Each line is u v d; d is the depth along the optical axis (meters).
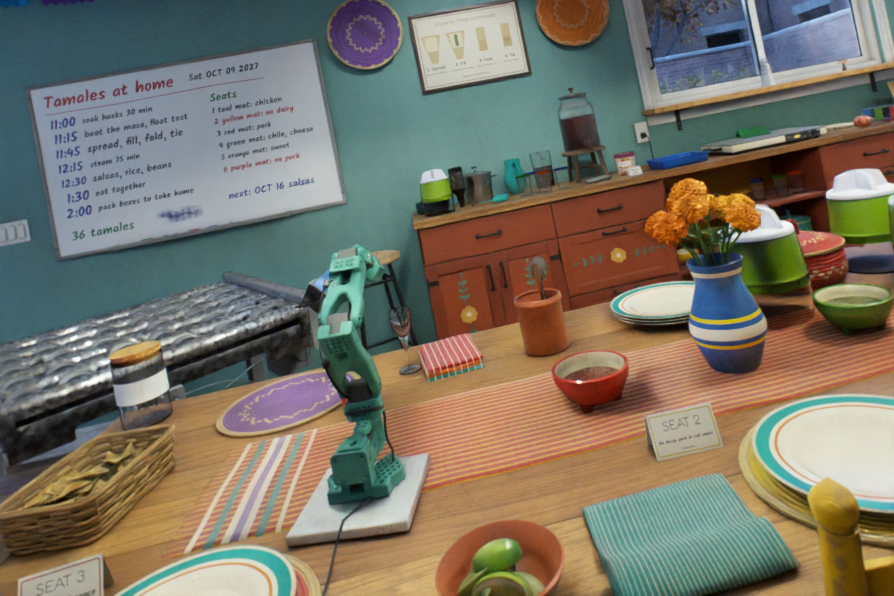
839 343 1.059
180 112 3.319
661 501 0.726
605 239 3.064
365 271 0.988
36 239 3.233
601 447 0.876
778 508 0.677
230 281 2.818
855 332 1.091
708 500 0.711
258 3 3.396
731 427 0.865
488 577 0.587
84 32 3.297
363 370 0.889
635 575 0.599
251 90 3.361
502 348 1.361
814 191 3.246
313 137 3.386
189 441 1.183
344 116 3.420
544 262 1.345
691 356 1.122
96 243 3.250
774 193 3.411
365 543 0.764
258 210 3.341
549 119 3.538
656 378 1.061
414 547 0.738
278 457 1.038
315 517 0.812
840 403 0.829
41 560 0.867
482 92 3.505
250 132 3.352
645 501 0.732
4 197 3.225
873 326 1.060
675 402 0.963
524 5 3.549
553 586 0.571
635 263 3.075
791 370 0.994
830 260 1.321
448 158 3.470
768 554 0.593
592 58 3.578
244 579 0.708
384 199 3.425
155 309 2.500
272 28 3.399
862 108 3.739
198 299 2.602
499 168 3.498
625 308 1.377
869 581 0.465
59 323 3.229
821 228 3.299
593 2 3.574
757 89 3.463
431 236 2.968
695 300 1.057
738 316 1.007
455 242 2.979
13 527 0.880
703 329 1.028
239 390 1.420
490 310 2.992
